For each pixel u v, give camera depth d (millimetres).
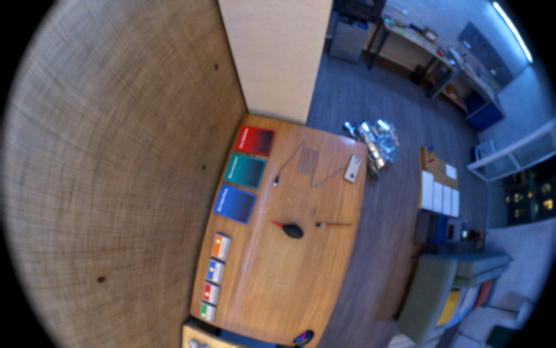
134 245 281
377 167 1357
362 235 1367
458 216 1363
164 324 360
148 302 303
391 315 1103
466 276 557
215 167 700
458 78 1497
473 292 644
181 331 479
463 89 1597
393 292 1187
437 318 574
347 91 1791
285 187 738
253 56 508
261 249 668
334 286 618
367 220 1403
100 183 181
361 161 771
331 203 719
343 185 740
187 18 241
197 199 598
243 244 672
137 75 203
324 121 1667
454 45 1040
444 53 1194
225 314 574
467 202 1406
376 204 1441
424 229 1215
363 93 1792
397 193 1466
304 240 678
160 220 389
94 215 166
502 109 926
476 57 868
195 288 606
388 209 1425
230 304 592
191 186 537
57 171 80
